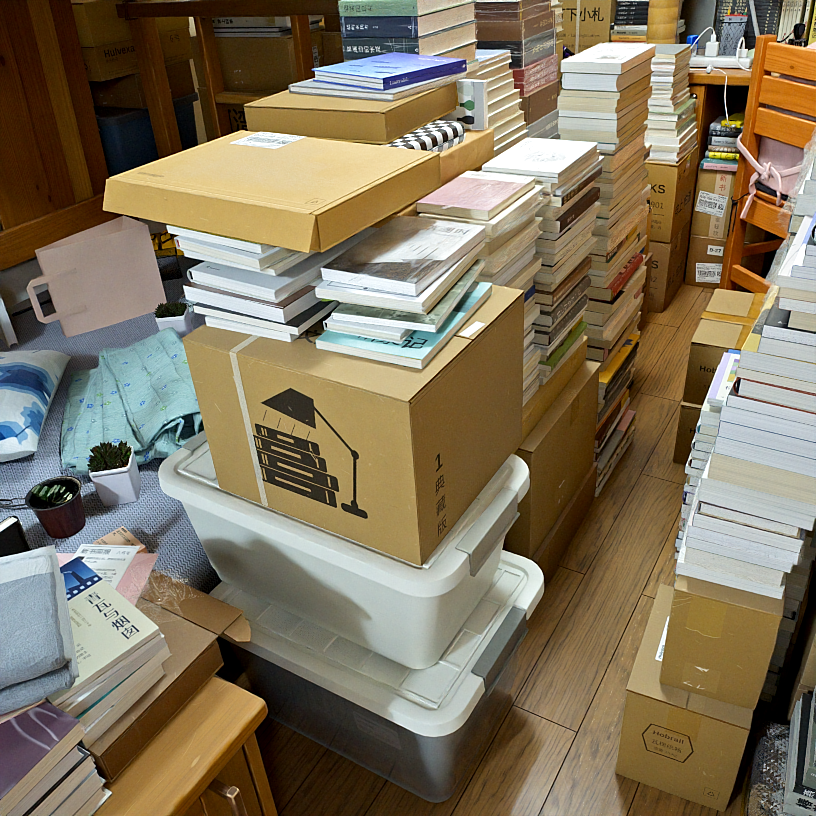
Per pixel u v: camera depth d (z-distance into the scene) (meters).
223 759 0.882
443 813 1.314
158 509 1.495
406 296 1.000
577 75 1.556
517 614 1.281
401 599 1.099
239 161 1.171
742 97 3.058
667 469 2.056
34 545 1.429
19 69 2.333
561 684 1.516
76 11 2.490
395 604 1.115
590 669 1.541
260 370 1.028
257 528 1.166
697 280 2.970
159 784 0.847
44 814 0.765
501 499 1.164
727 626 1.117
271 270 1.024
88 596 0.925
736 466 1.014
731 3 2.815
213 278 1.095
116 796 0.838
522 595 1.315
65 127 2.543
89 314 2.172
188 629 0.967
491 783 1.354
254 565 1.277
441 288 1.032
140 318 2.235
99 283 2.156
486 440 1.151
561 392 1.655
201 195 1.046
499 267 1.275
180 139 2.956
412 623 1.121
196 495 1.216
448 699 1.161
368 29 1.597
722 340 1.895
